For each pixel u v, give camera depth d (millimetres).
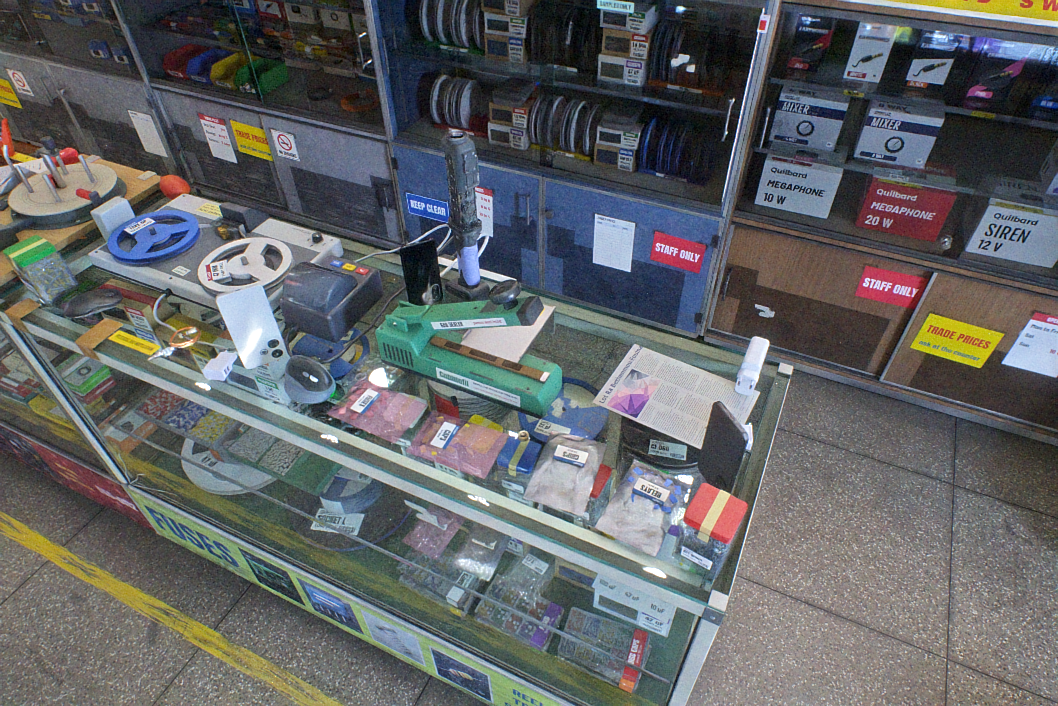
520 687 1441
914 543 2001
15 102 3532
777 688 1716
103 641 1822
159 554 2005
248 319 1150
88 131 3414
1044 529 2029
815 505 2098
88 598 1909
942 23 1612
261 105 2787
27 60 3253
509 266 2735
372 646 1803
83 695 1724
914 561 1960
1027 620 1832
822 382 2469
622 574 939
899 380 2309
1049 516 2060
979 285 1981
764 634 1814
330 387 1141
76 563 1987
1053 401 2114
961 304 2042
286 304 1235
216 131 3045
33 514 2109
